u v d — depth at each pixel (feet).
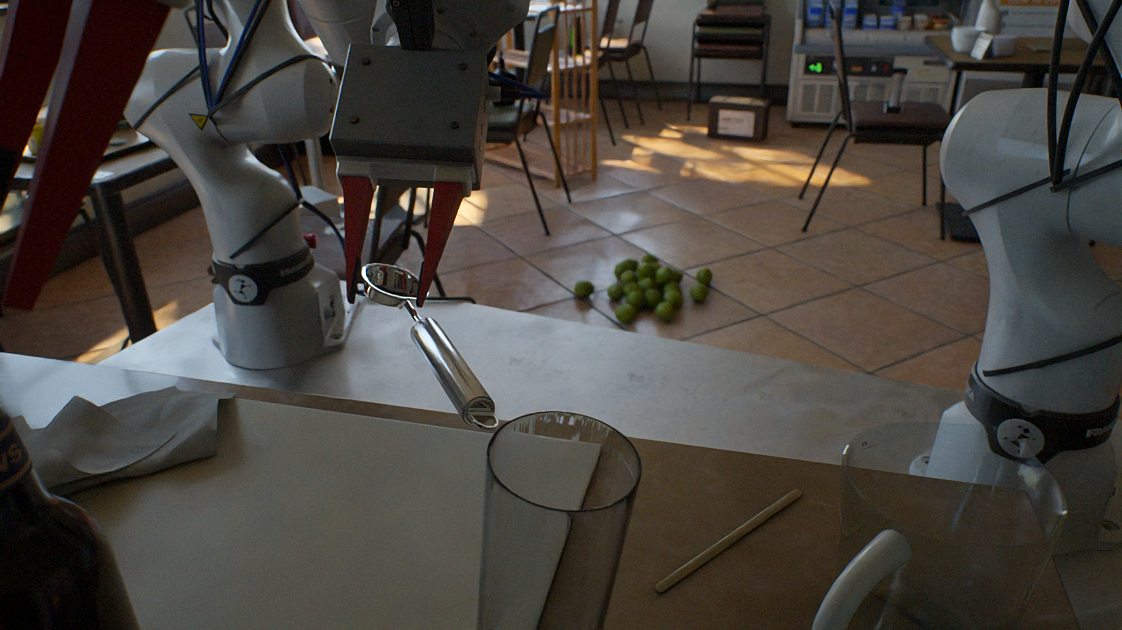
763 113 15.349
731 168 14.084
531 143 15.836
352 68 1.953
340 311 3.891
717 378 3.342
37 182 0.712
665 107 18.616
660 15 18.442
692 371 3.396
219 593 1.501
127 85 0.709
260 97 2.999
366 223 1.894
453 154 1.890
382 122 1.887
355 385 3.334
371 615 1.449
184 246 11.079
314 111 3.060
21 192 7.650
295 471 1.831
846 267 10.095
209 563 1.572
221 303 3.482
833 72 15.888
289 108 3.024
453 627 1.422
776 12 17.811
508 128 10.854
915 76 15.565
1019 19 14.717
